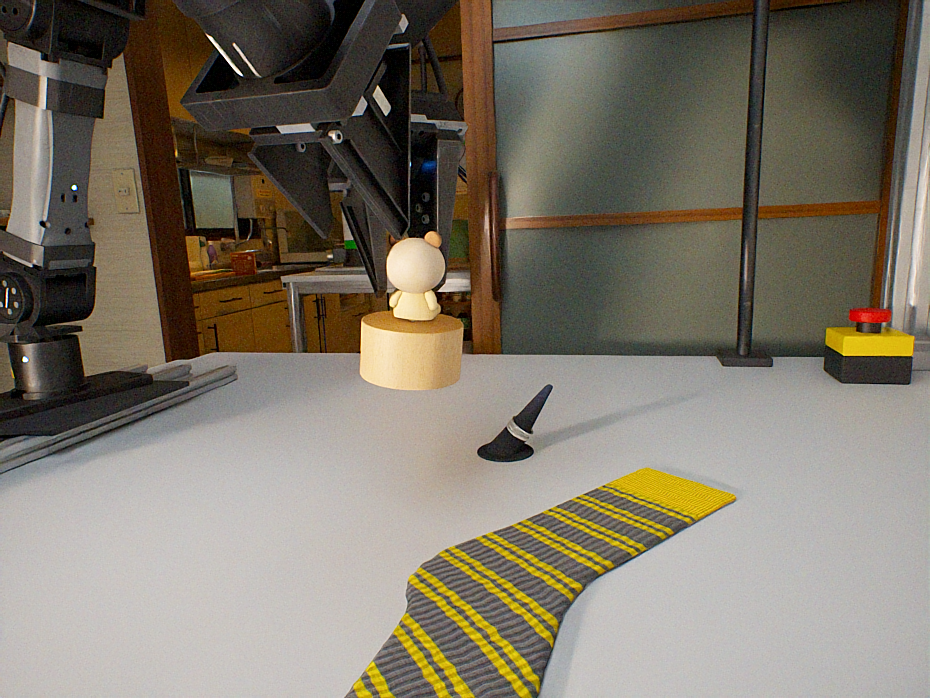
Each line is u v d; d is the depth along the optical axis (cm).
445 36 457.8
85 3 56.3
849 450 52.5
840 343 73.4
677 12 143.8
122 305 194.9
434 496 46.4
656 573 35.2
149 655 30.1
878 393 68.7
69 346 67.0
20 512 46.9
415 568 36.7
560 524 40.5
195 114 33.4
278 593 34.7
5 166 194.1
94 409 64.3
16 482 52.8
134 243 189.9
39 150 58.8
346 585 35.2
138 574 37.4
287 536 41.2
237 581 36.1
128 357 198.0
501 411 67.3
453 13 410.4
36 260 61.2
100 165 187.3
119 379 73.1
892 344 71.2
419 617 31.4
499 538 39.0
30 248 60.9
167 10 324.4
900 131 79.2
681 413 64.2
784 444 54.4
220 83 34.4
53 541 42.1
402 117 35.6
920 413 61.5
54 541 42.1
